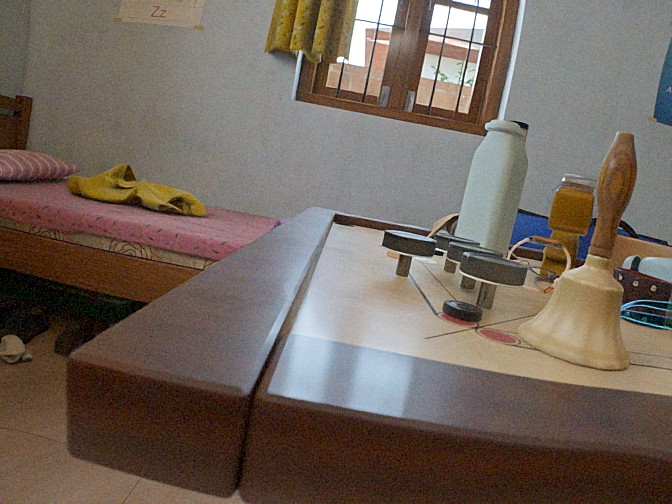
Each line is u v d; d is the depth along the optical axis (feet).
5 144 5.863
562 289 0.990
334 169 6.183
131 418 0.422
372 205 6.230
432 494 0.429
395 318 0.989
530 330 1.007
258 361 0.497
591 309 0.930
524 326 1.043
